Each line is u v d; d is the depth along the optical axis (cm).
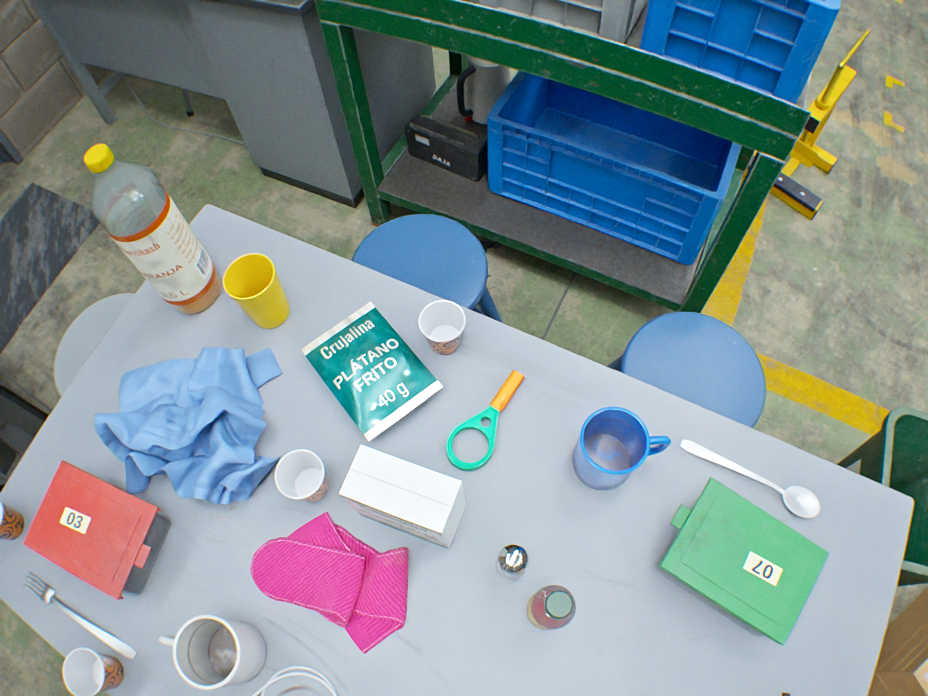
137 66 175.5
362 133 150.5
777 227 184.0
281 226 188.5
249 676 63.5
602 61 101.1
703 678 64.8
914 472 118.3
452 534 71.3
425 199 168.0
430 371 83.5
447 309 82.6
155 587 70.8
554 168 149.7
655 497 74.9
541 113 179.1
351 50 129.7
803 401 157.6
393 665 66.8
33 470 77.8
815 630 66.3
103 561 66.1
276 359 84.9
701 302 145.6
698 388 112.7
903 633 118.7
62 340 120.8
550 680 65.6
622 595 69.7
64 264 185.5
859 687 62.6
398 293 89.2
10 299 179.7
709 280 137.4
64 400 82.8
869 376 160.2
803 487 73.8
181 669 58.4
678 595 69.4
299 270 91.6
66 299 179.4
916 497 117.4
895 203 188.8
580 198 154.8
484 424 79.9
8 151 202.7
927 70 224.6
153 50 164.1
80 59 186.4
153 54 165.9
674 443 78.0
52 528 67.8
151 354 85.8
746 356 115.1
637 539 72.6
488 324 86.5
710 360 115.2
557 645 67.4
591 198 152.8
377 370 79.5
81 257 186.8
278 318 85.6
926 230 183.6
